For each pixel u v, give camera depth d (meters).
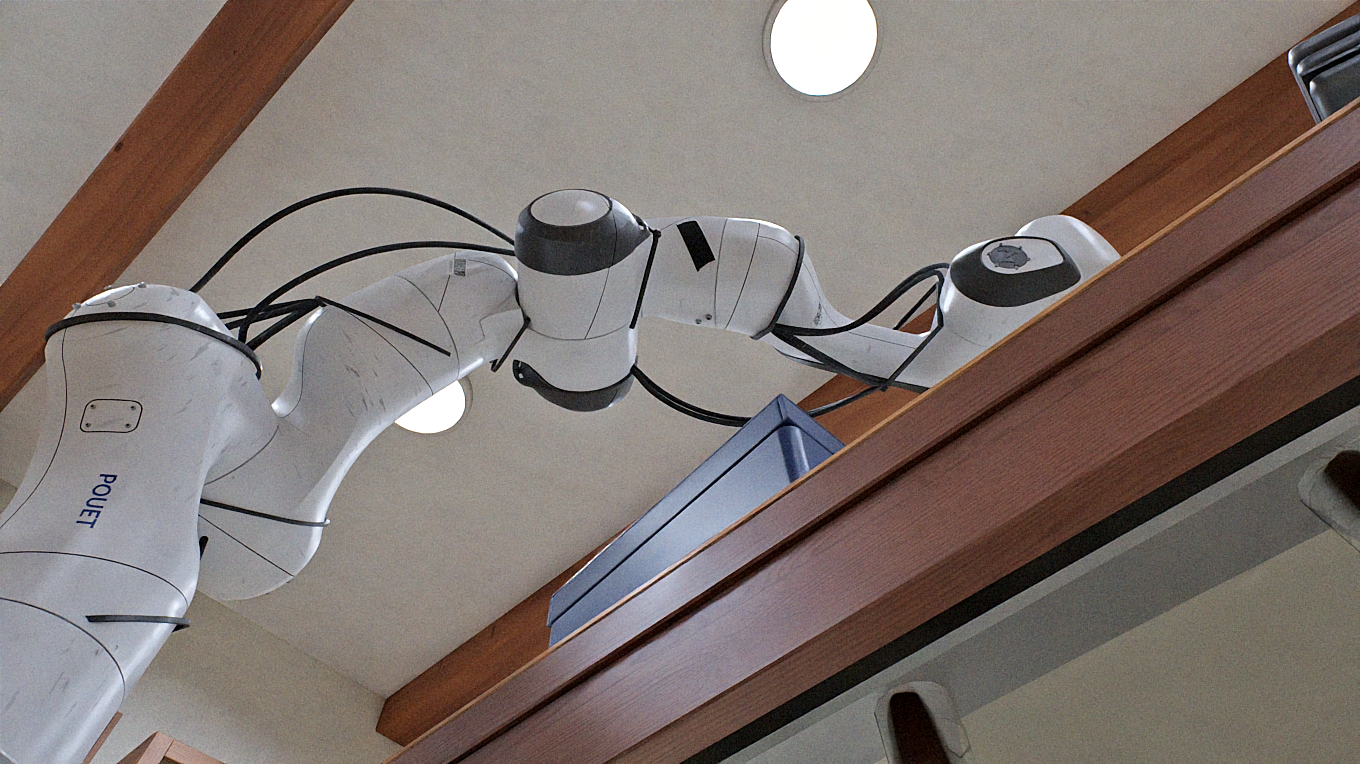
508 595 3.149
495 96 2.195
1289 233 0.215
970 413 0.249
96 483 0.449
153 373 0.492
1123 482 0.209
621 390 0.748
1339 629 0.303
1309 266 0.204
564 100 2.207
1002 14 2.133
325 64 2.138
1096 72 2.217
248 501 0.555
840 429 2.603
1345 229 0.204
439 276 0.671
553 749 0.287
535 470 2.844
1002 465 0.230
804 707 0.278
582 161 2.294
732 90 2.209
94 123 2.196
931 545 0.228
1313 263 0.204
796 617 0.246
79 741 0.383
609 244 0.652
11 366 2.385
